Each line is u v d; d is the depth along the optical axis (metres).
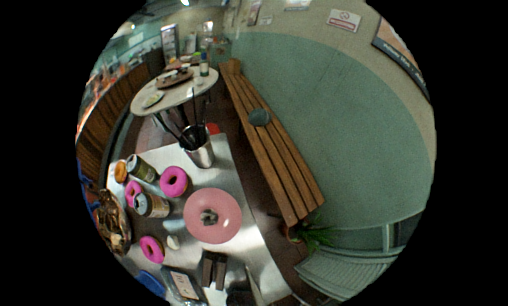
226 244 0.203
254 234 0.234
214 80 0.668
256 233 0.237
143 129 1.078
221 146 0.376
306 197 0.611
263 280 0.137
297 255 0.644
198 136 0.271
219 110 1.563
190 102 1.574
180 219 0.210
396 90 0.110
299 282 0.400
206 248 0.181
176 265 0.108
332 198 0.550
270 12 0.478
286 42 0.558
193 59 1.005
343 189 0.469
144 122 1.149
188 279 0.085
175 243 0.146
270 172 0.674
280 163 0.726
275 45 0.674
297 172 0.708
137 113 0.373
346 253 0.332
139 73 1.172
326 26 0.239
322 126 0.564
